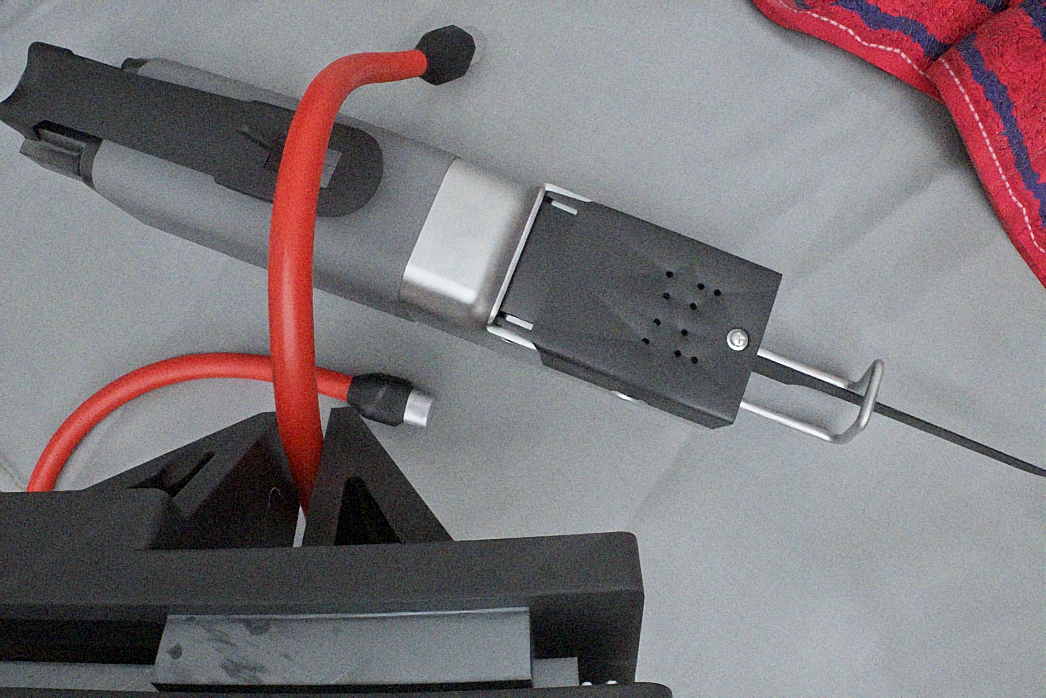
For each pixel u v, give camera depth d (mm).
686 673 201
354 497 126
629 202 217
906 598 203
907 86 222
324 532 115
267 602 78
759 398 210
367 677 75
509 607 79
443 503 207
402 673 75
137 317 213
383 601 78
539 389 211
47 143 191
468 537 206
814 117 221
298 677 75
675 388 172
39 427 209
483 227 177
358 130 164
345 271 176
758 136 220
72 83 175
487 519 206
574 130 220
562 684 78
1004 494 207
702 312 175
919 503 207
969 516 206
